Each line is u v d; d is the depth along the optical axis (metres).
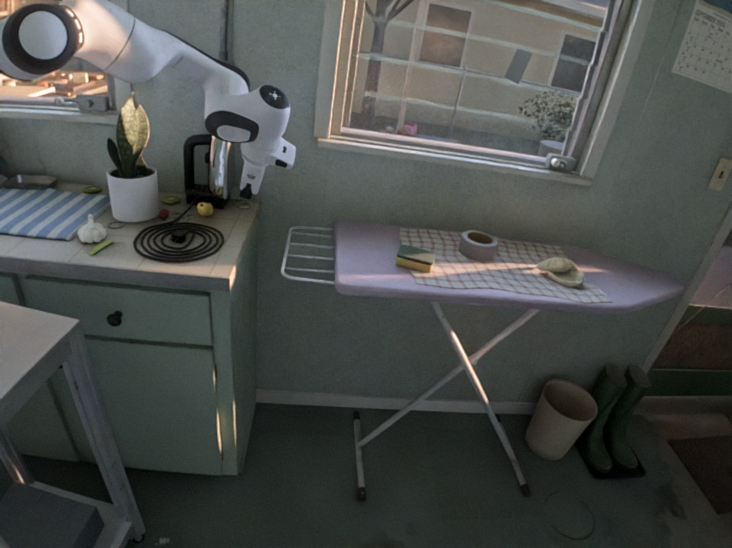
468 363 1.332
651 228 1.443
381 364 1.673
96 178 1.202
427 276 1.048
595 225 1.420
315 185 1.272
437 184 1.301
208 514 1.285
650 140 1.274
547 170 1.304
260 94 0.858
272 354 1.602
